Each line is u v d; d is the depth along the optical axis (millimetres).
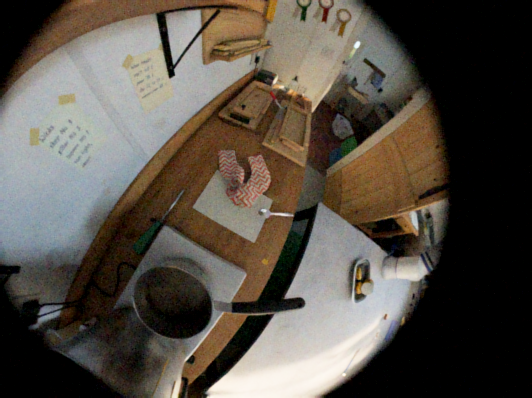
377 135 711
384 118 1303
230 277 269
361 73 1323
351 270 430
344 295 375
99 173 244
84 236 251
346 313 323
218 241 373
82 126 159
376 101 1480
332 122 2129
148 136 343
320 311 360
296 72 767
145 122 304
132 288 241
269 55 762
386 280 346
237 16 260
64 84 92
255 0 87
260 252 360
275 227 392
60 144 132
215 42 293
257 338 334
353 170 977
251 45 401
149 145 367
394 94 993
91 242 282
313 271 453
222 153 489
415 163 281
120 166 299
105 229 306
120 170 305
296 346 288
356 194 838
